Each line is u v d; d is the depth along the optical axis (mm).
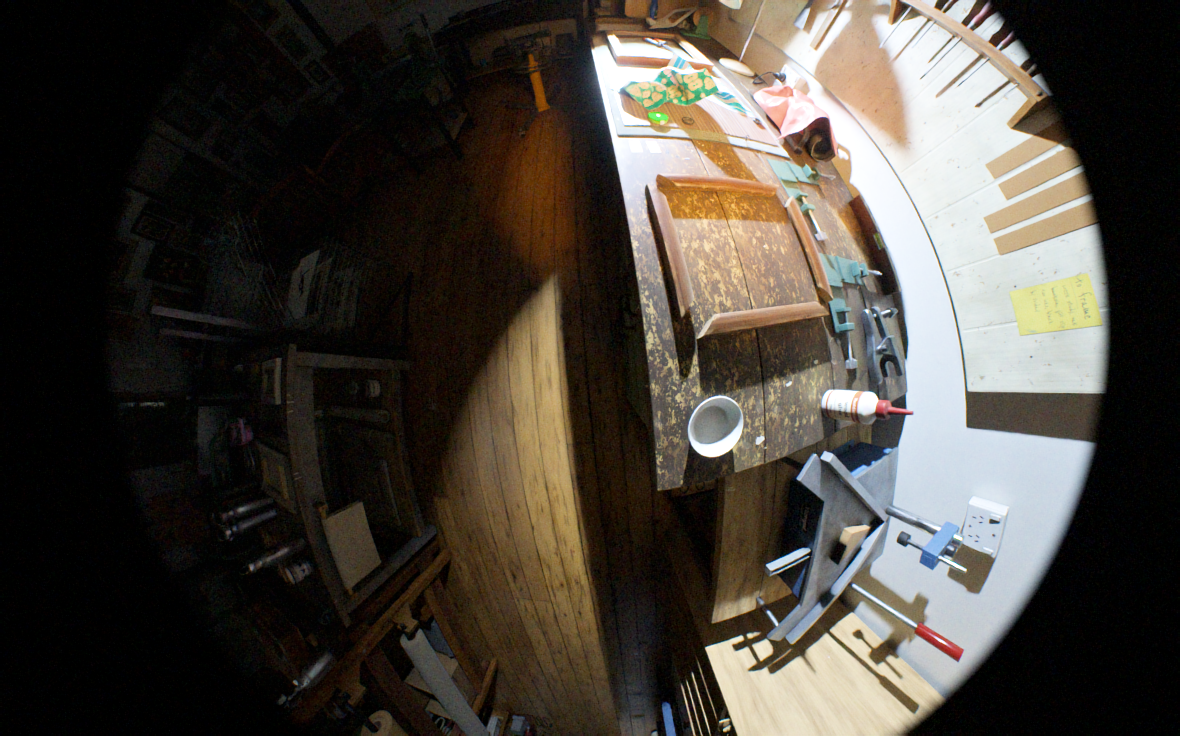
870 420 193
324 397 1126
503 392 1168
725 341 311
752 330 314
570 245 1317
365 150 1073
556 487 1073
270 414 355
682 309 297
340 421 901
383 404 987
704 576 441
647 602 891
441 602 680
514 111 1638
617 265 933
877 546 208
